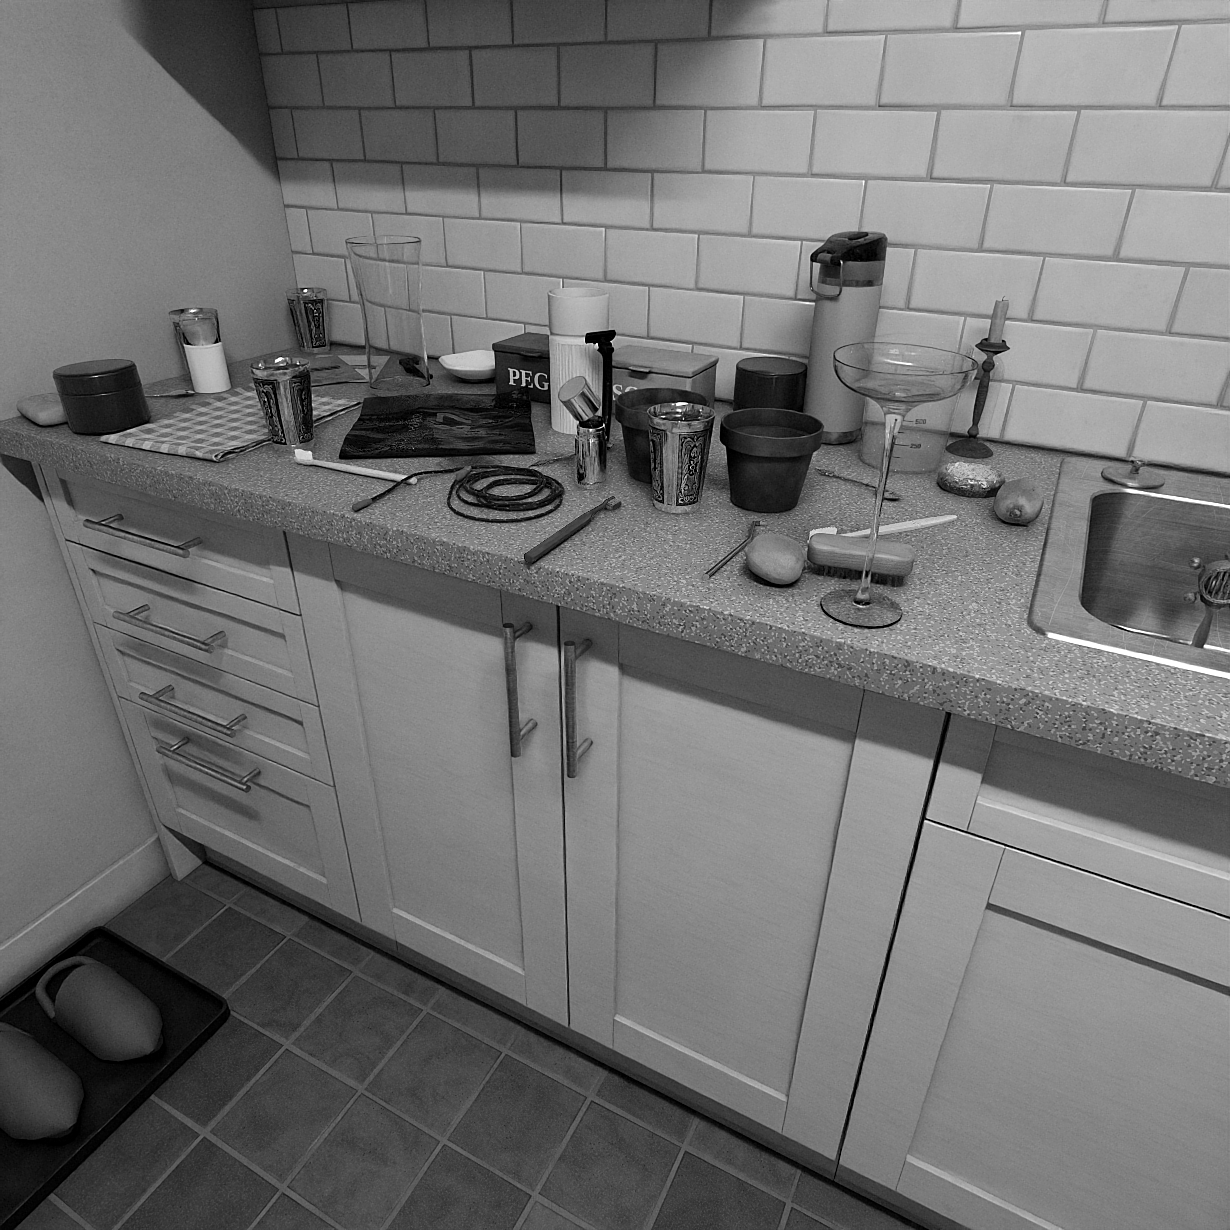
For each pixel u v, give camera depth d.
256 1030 1.382
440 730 1.078
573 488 0.993
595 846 1.022
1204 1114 0.792
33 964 1.451
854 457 1.099
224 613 1.178
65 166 1.213
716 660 0.819
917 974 0.872
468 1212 1.154
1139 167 0.959
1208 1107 0.787
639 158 1.212
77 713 1.428
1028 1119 0.898
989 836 0.762
